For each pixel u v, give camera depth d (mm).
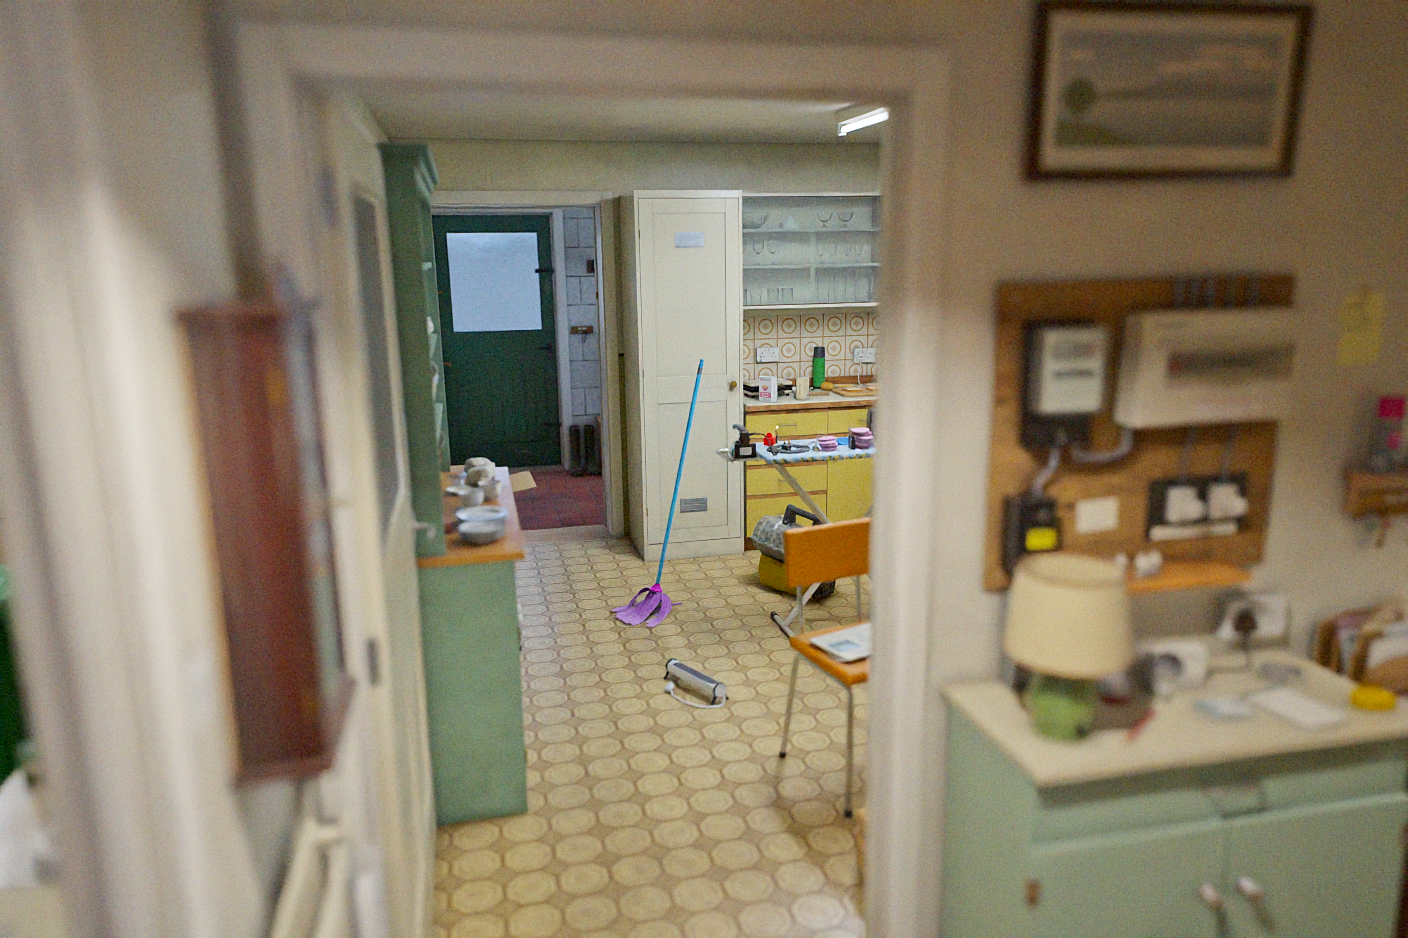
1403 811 1962
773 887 2796
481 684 3060
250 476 1263
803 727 3718
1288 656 2208
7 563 998
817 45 1721
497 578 3001
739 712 3845
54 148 925
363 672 1813
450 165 5549
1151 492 2074
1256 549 2168
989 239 1890
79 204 947
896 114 1824
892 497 1962
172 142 1273
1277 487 2168
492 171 5606
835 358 6316
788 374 6266
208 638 1275
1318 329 2105
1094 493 2044
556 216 7743
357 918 1624
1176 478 2081
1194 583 2018
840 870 2868
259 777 1336
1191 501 2045
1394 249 2105
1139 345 1929
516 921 2675
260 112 1546
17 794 1764
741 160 5918
